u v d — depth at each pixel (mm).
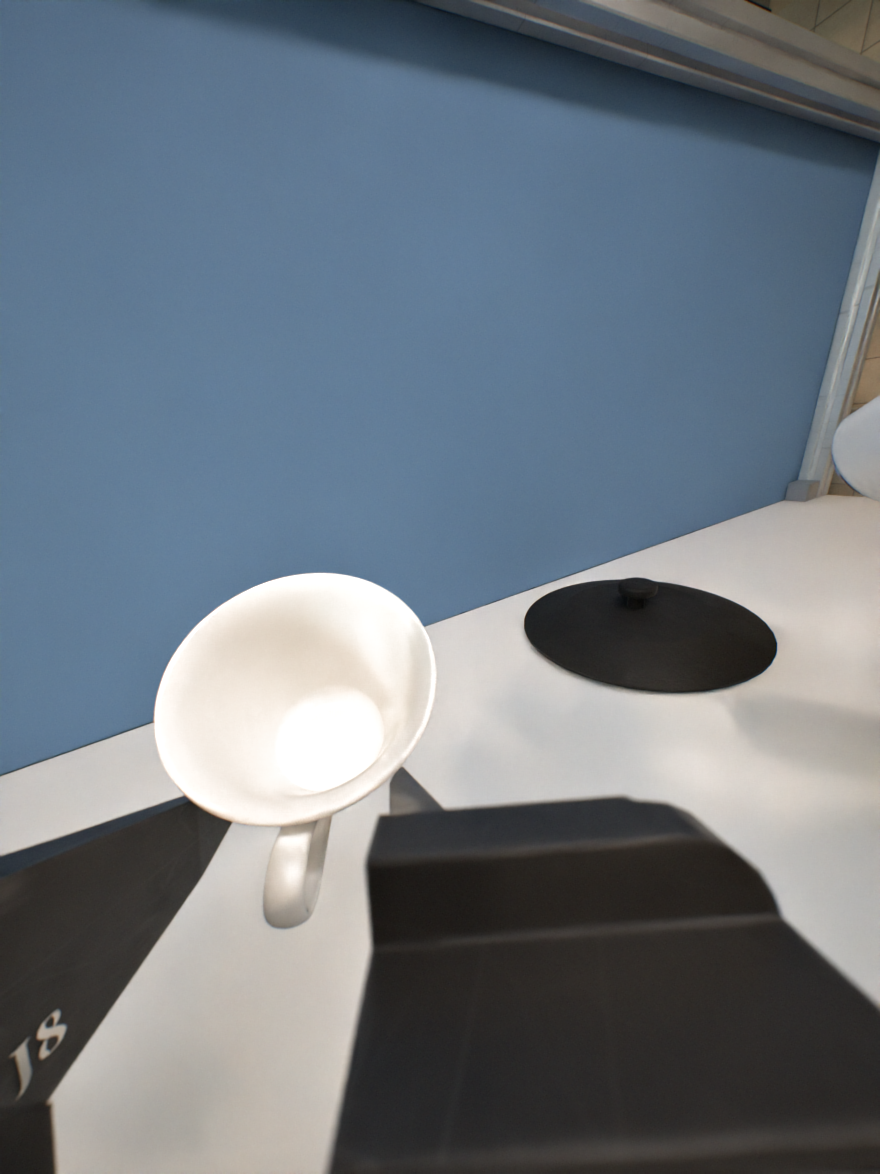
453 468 441
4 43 227
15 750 340
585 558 585
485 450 452
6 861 60
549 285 423
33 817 292
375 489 409
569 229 413
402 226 345
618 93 391
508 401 445
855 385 700
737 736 273
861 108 499
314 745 139
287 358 337
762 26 396
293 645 130
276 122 288
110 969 67
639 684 324
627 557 617
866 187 603
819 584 455
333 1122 141
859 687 300
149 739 359
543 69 355
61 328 273
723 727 282
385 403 386
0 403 271
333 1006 171
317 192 311
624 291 468
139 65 251
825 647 349
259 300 316
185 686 97
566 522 545
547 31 339
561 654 376
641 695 324
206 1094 152
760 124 479
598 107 387
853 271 646
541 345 441
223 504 351
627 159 417
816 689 304
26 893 56
